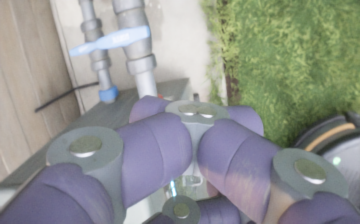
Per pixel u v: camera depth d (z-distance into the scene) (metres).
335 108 0.942
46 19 0.950
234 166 0.065
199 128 0.076
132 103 0.762
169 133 0.071
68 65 1.081
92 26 0.743
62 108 1.013
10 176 0.468
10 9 0.758
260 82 0.966
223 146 0.069
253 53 0.932
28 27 0.845
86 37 0.756
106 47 0.461
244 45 0.904
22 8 0.816
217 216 0.103
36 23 0.893
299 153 0.063
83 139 0.059
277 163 0.058
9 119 0.729
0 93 0.701
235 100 1.004
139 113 0.088
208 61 0.961
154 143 0.066
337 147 0.737
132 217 0.347
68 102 1.058
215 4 0.826
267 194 0.057
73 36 1.027
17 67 0.783
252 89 0.981
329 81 0.903
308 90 0.938
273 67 0.936
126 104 0.768
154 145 0.066
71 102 1.080
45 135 0.895
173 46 0.966
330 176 0.054
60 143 0.057
